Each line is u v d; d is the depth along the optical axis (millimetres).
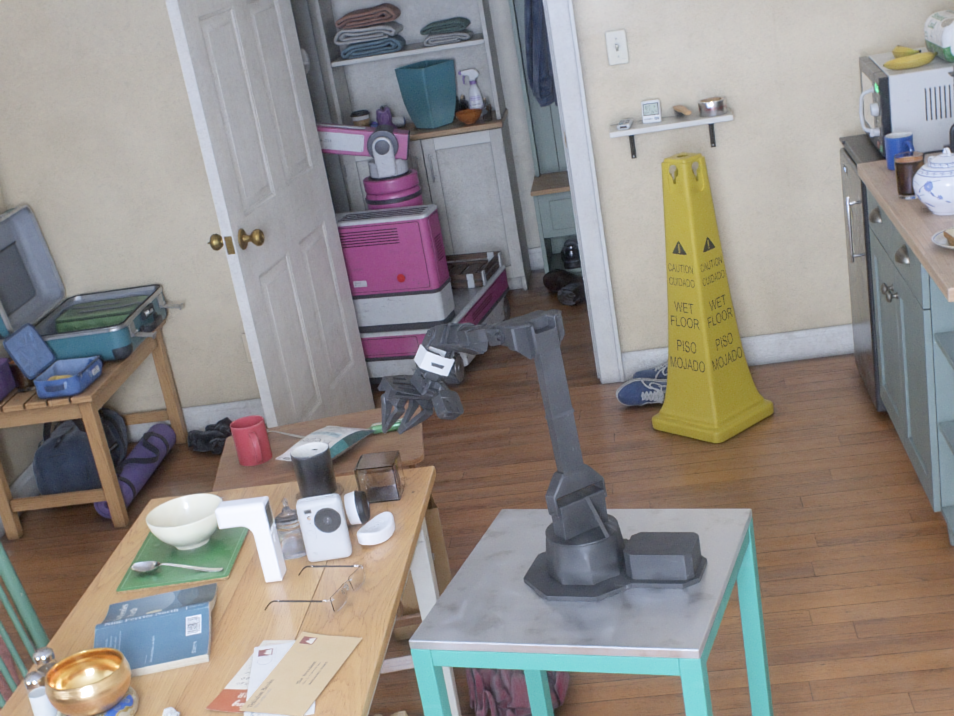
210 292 5379
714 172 5070
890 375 4352
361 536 2641
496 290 6089
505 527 2621
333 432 3339
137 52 5053
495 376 5661
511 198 6536
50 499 4832
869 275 4477
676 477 4506
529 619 2291
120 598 2624
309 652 2312
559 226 6565
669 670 2158
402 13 6583
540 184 6607
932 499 3797
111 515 4828
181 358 5490
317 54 6695
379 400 5601
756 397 4828
